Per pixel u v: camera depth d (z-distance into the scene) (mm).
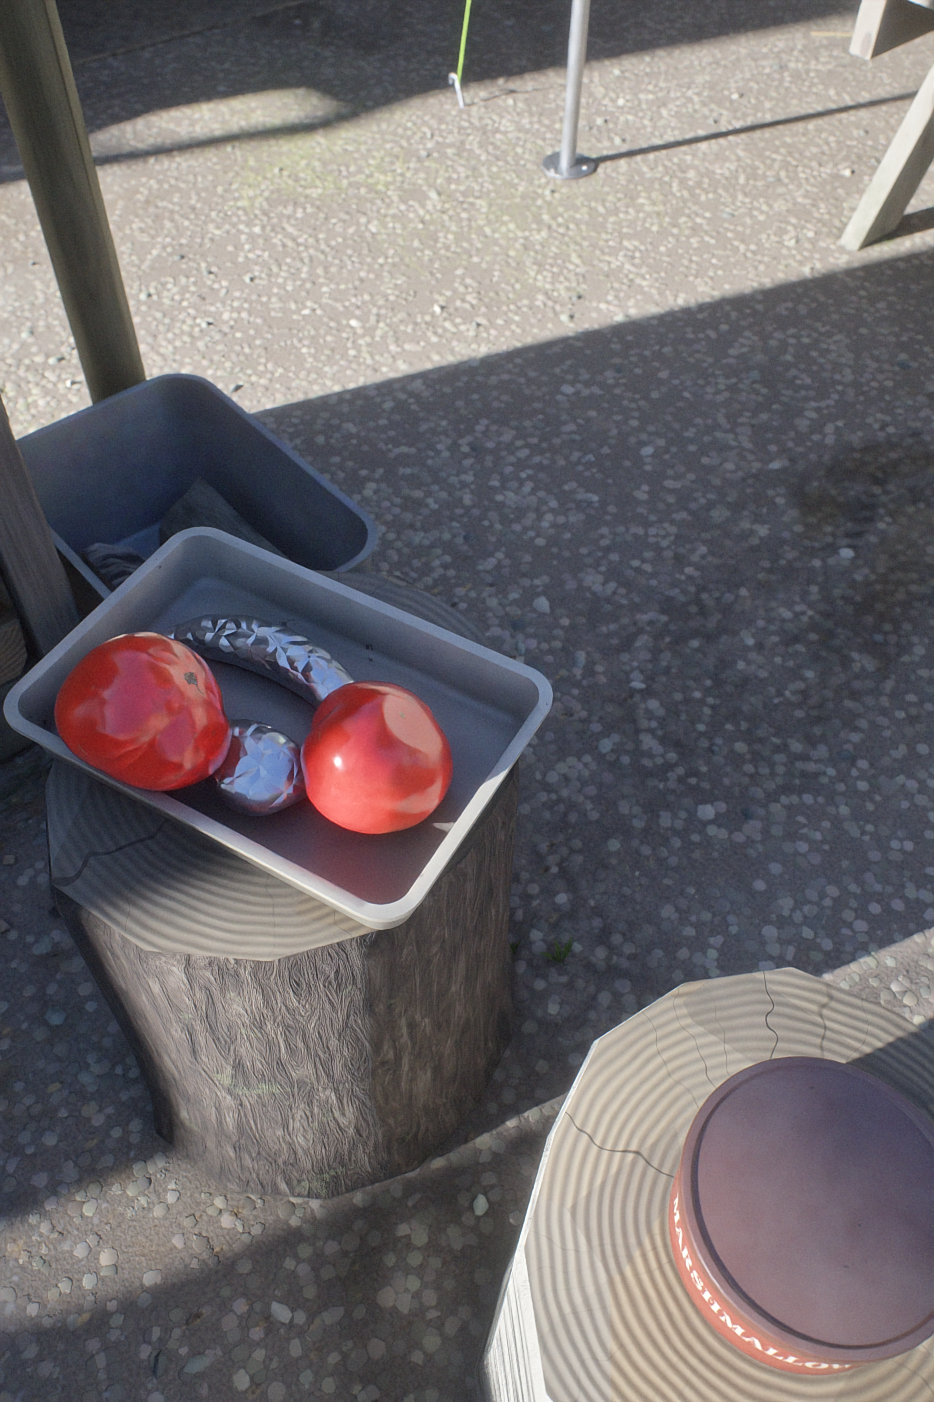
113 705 668
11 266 1909
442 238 1985
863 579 1500
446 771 714
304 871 680
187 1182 1025
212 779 730
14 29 1145
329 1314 963
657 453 1647
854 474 1626
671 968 1160
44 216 1304
